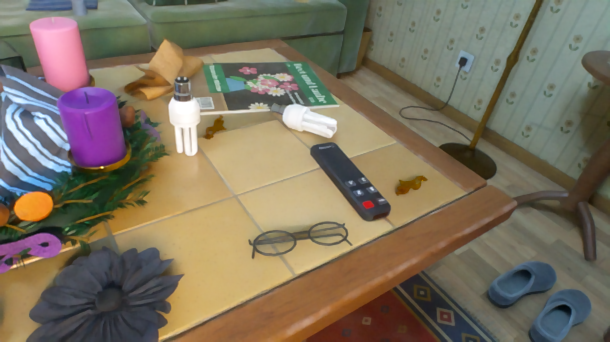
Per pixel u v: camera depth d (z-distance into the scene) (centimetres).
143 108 67.8
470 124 196.6
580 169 160.8
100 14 140.8
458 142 187.3
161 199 50.8
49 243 38.6
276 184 56.0
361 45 231.0
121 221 47.1
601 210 157.3
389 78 233.4
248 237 47.5
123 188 46.8
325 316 41.1
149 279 39.3
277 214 51.2
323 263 46.0
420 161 65.0
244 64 86.1
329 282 43.7
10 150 48.4
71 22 51.8
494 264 127.9
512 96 176.2
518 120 176.9
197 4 164.1
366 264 46.3
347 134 69.0
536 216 150.1
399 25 217.9
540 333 103.8
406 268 47.2
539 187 165.7
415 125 195.4
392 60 229.1
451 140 188.0
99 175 45.3
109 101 40.3
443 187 60.1
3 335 34.9
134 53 147.6
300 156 62.1
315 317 40.3
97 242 44.3
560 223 148.5
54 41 49.9
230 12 161.9
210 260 44.2
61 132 50.4
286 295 41.7
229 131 65.3
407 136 70.8
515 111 176.9
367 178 59.6
